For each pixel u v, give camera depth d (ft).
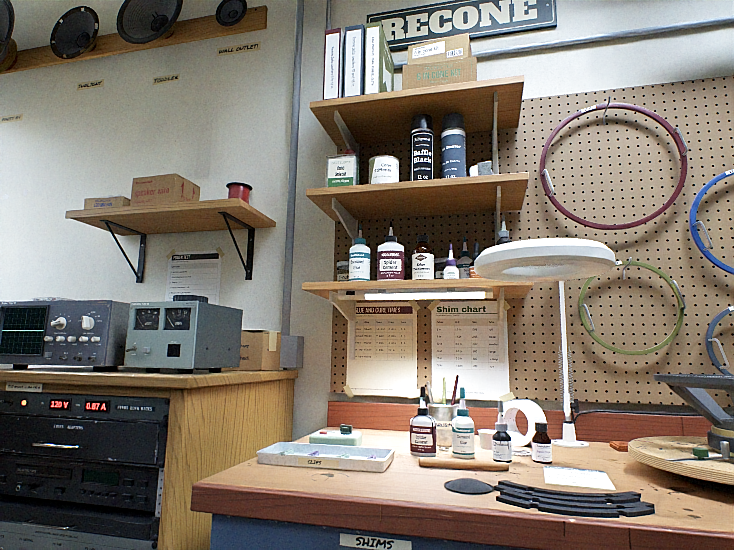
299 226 5.218
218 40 5.948
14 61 6.679
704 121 4.287
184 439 2.997
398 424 4.437
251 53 5.785
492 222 4.613
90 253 5.878
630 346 4.125
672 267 4.149
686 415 3.887
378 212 4.665
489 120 4.532
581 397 4.153
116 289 5.687
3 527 3.245
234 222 5.118
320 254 5.097
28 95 6.627
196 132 5.789
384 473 2.796
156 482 3.123
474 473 2.826
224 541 2.498
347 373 4.712
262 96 5.636
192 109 5.864
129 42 5.720
